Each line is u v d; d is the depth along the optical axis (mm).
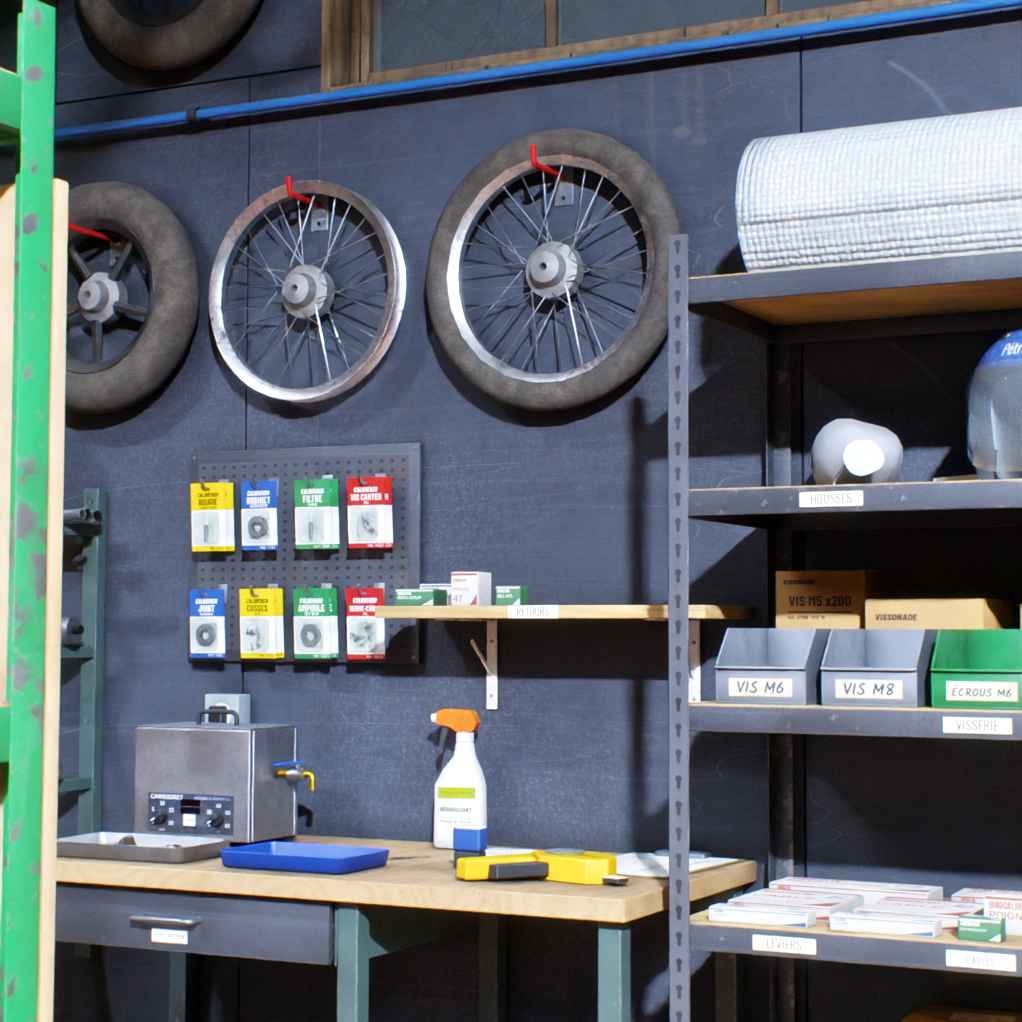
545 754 3818
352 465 4032
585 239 3843
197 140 4274
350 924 3333
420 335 3997
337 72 4159
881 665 3282
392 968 3942
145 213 4196
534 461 3865
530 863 3281
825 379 3609
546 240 3846
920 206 3091
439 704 3929
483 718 3883
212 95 4263
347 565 4023
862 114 3607
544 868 3290
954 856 3454
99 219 4266
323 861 3381
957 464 3491
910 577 3517
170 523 4249
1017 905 3003
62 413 1488
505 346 3909
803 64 3663
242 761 3790
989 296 3304
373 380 4041
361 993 3333
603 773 3762
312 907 3363
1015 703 2953
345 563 4026
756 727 3086
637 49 3756
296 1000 4038
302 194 4079
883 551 3542
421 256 4007
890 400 3552
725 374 3697
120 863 3544
